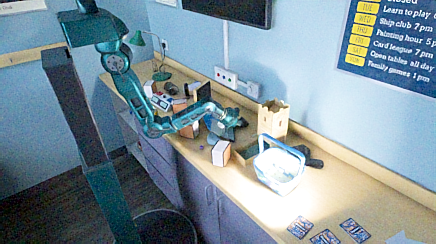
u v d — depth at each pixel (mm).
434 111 910
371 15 932
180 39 2053
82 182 2473
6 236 2045
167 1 1956
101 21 855
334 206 1055
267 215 1036
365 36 974
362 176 1178
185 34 1968
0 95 1915
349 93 1128
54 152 2323
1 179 2152
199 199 1544
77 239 1993
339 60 1089
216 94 1860
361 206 1049
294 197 1101
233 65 1669
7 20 1769
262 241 1127
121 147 2722
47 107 2138
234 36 1556
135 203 2246
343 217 1013
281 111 1211
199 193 1504
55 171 2400
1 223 2145
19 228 2098
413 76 904
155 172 2111
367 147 1160
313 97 1284
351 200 1075
